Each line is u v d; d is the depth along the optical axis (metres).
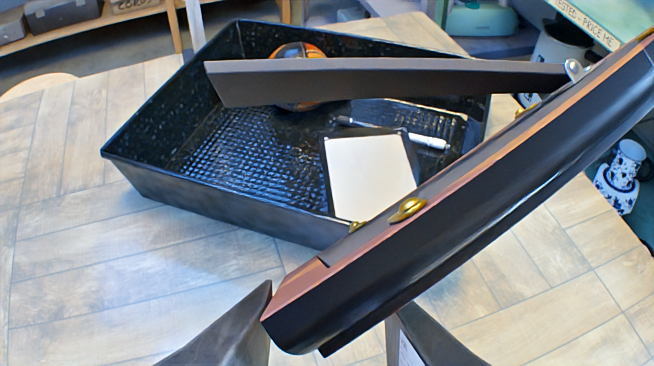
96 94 0.718
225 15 2.657
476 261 0.485
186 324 0.440
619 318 0.424
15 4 2.400
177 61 0.775
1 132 0.661
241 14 2.657
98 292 0.463
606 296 0.444
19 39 2.152
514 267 0.478
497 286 0.462
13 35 2.110
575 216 0.523
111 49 2.445
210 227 0.524
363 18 2.139
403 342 0.098
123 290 0.465
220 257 0.496
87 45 2.502
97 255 0.496
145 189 0.534
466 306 0.448
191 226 0.526
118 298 0.458
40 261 0.488
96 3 2.168
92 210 0.543
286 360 0.414
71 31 2.151
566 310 0.437
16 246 0.502
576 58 0.939
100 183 0.576
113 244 0.507
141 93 0.713
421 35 0.820
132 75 0.752
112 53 2.412
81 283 0.470
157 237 0.515
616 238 0.497
